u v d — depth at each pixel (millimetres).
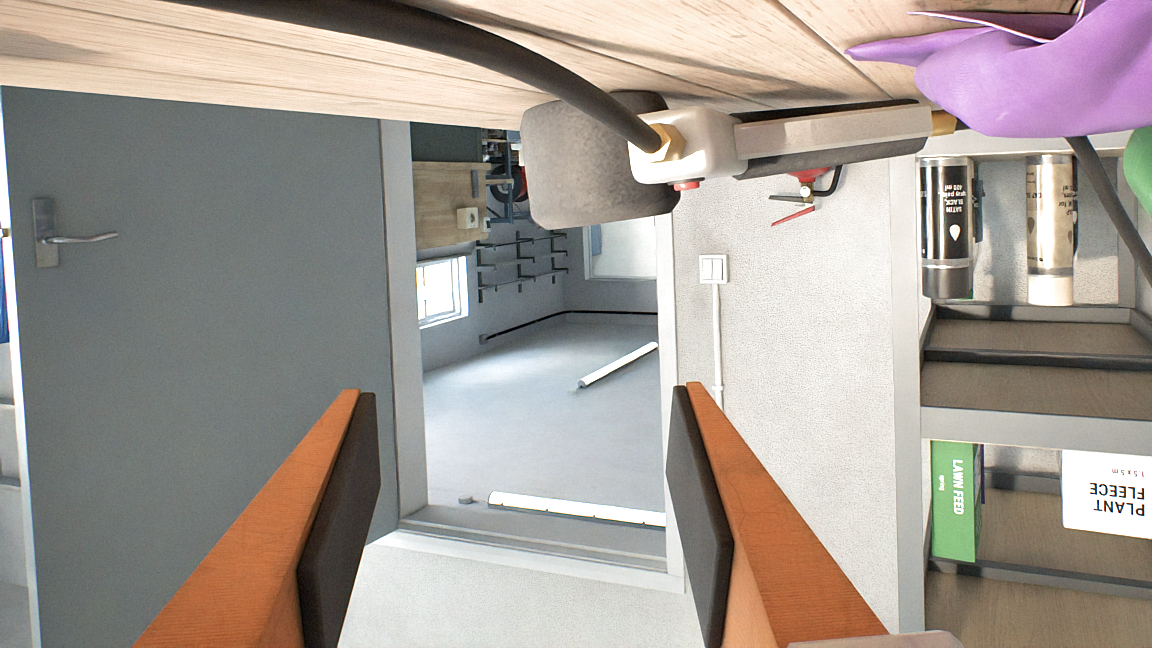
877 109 373
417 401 2778
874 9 202
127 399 1888
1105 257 1838
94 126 1831
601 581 2362
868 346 2043
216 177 2083
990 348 1572
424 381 6735
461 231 3293
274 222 2229
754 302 2146
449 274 7624
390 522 2585
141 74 265
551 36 223
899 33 237
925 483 2011
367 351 2509
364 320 2500
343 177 2435
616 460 4646
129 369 1892
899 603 1096
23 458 1719
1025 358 1425
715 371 2176
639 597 2320
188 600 73
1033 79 177
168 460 1970
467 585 2538
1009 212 1906
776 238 2114
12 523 3368
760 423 2159
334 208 2405
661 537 2493
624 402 5874
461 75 293
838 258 2059
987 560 1494
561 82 221
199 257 2042
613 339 8273
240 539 80
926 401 1222
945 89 202
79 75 262
